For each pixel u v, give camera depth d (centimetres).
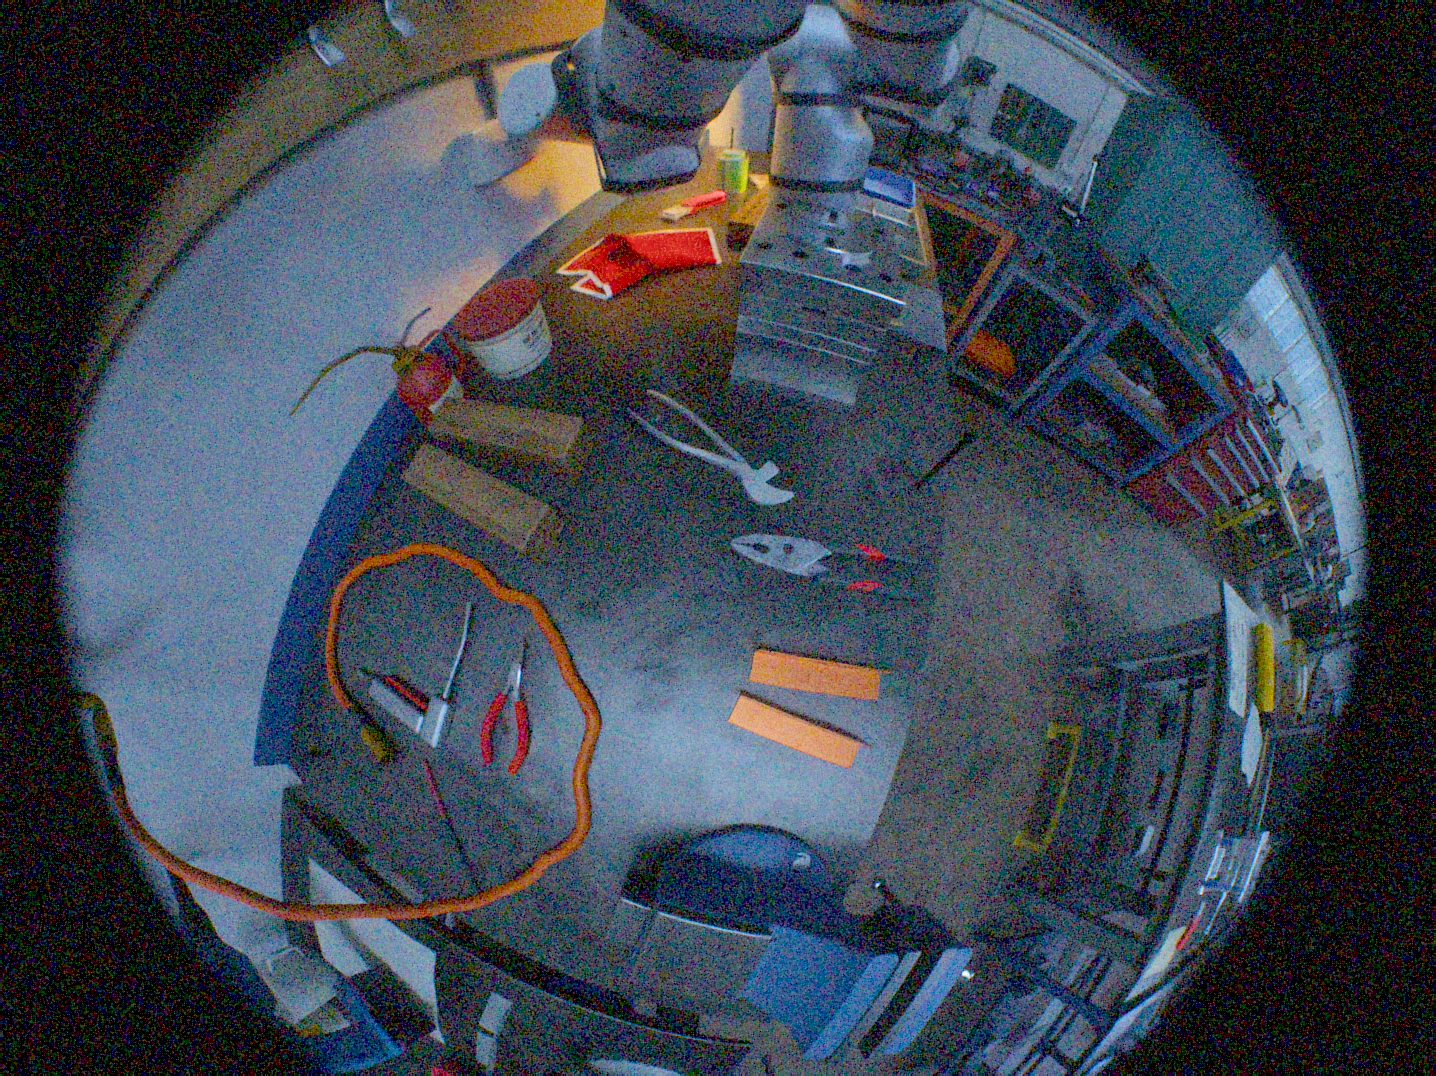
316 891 19.2
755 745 31.0
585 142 29.3
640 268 49.3
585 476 39.1
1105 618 117.7
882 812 98.0
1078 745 85.2
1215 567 127.1
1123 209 52.9
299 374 22.6
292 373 21.7
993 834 91.6
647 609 34.8
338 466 32.1
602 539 36.9
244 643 21.2
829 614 34.8
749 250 27.9
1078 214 59.0
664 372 43.9
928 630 34.3
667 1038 18.3
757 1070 54.1
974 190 79.7
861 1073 47.8
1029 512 133.7
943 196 76.6
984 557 126.6
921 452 41.0
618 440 40.6
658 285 50.1
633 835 27.9
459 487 33.1
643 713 31.7
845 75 18.2
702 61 9.8
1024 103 99.9
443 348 41.6
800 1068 53.4
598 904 25.1
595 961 22.5
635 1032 18.5
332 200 15.4
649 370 44.0
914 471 40.1
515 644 33.3
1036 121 108.8
